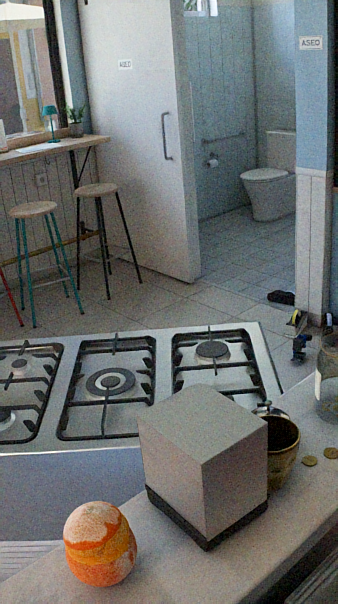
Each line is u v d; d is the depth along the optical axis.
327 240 3.073
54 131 4.029
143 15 3.393
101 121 4.133
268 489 0.742
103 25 3.717
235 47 5.054
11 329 3.585
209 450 0.608
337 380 0.972
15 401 1.458
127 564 0.597
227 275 4.135
